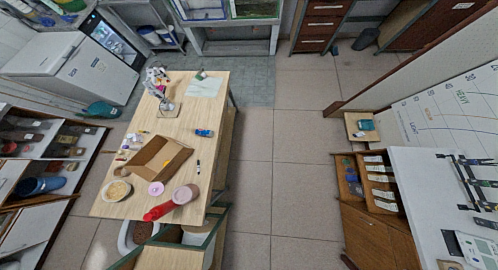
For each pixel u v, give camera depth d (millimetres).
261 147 1736
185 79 1145
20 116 1498
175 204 707
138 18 1861
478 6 1462
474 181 691
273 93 2031
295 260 1297
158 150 907
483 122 781
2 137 1255
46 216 1381
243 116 1922
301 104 1934
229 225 1439
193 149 886
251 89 2086
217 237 1352
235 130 1849
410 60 797
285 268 1280
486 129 769
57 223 1461
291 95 2002
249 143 1766
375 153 1194
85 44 1574
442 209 743
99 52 1713
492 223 660
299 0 1775
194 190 746
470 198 711
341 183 1435
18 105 1522
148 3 1645
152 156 894
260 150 1722
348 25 2181
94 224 1527
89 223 1535
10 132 1236
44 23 1519
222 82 1106
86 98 1868
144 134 973
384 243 881
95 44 1667
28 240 1279
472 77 833
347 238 1228
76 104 1990
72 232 1512
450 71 868
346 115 1574
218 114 995
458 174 801
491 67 766
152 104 1069
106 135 1936
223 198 1541
